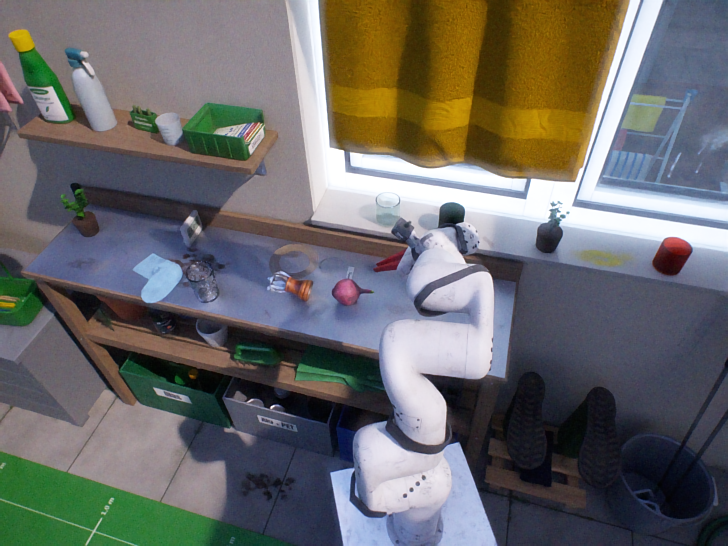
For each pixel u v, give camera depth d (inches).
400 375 31.40
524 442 59.96
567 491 71.65
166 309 59.97
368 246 60.70
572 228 57.92
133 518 72.84
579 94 26.73
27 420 83.84
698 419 60.75
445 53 26.53
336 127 32.11
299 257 61.77
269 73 49.63
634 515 66.28
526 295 61.02
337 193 63.48
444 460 37.99
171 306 57.44
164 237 64.93
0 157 70.64
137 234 65.48
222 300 57.64
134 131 54.90
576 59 25.55
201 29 48.35
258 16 45.87
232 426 81.95
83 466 78.36
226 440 80.40
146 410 84.34
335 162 61.65
